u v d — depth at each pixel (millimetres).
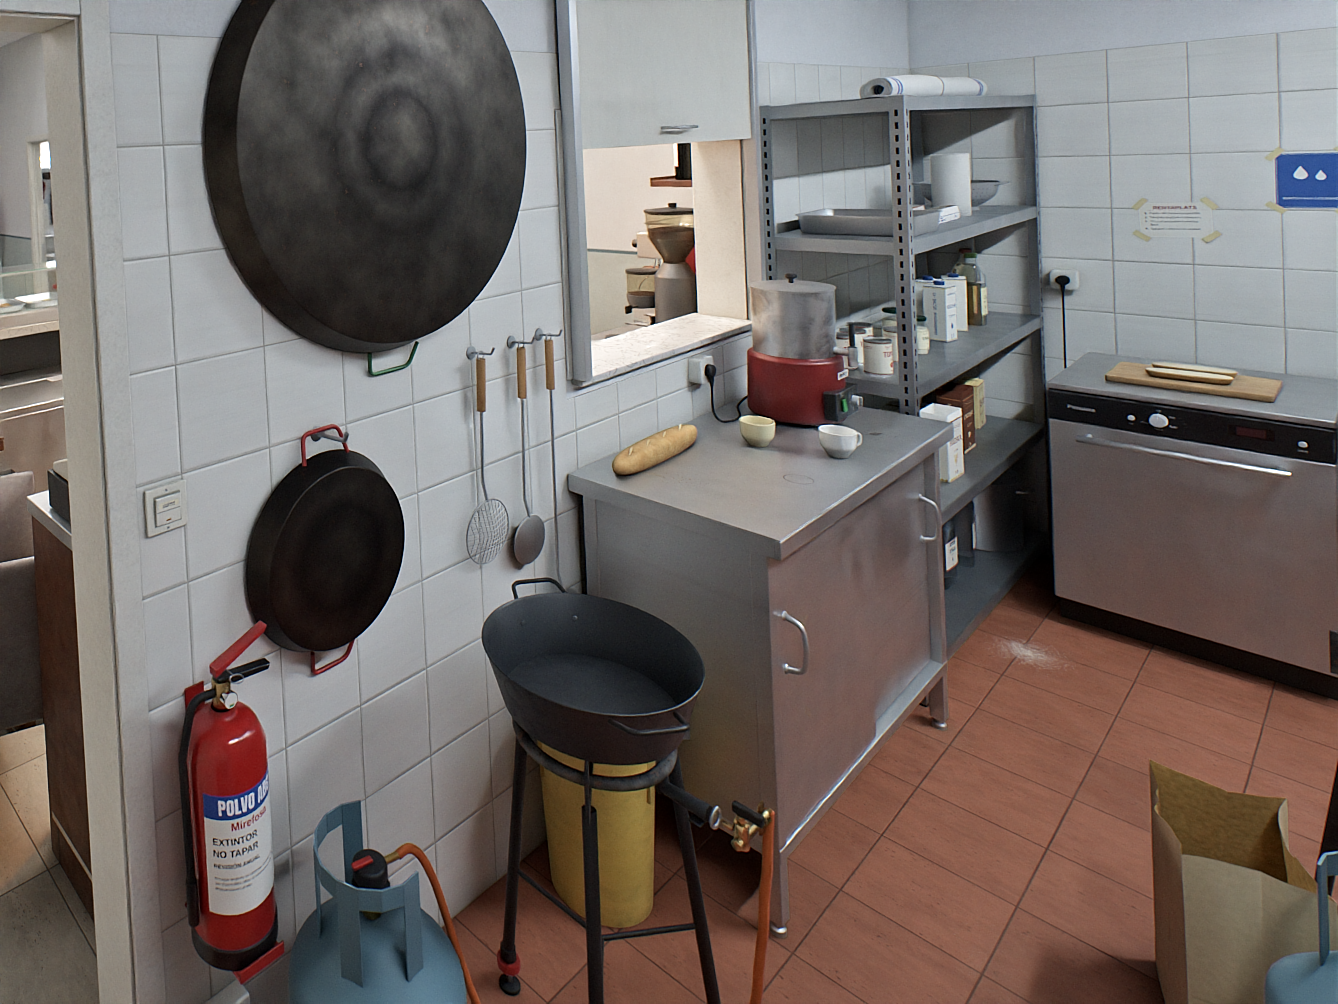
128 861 1431
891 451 2187
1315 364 2761
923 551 2379
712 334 2573
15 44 7863
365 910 1318
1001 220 2990
